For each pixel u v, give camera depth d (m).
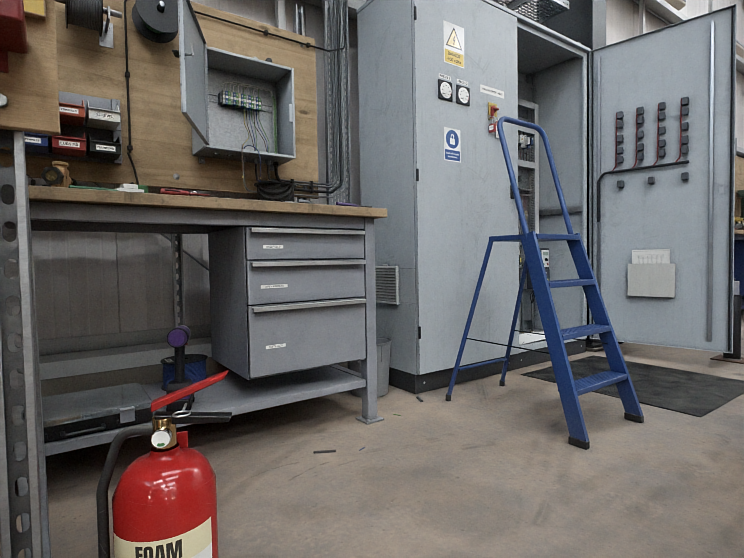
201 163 2.050
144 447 1.676
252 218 1.590
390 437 1.730
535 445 1.634
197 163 2.040
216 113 2.066
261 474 1.448
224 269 1.772
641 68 2.884
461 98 2.367
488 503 1.254
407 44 2.230
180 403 1.530
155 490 0.636
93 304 2.035
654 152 2.851
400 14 2.265
